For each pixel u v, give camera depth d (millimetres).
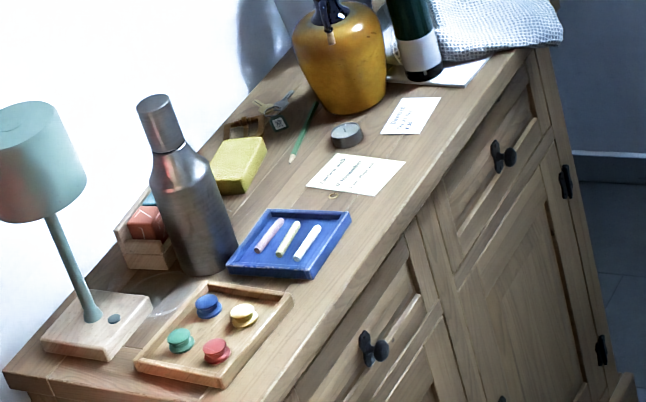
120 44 2047
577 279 2393
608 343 2519
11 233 1910
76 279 1830
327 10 2043
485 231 2121
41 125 1705
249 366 1728
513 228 2193
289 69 2266
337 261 1836
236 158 2050
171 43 2132
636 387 2690
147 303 1866
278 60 2342
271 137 2123
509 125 2162
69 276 1831
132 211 1963
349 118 2097
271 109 2181
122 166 2069
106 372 1806
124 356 1820
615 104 3088
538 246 2269
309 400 1805
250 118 2159
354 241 1858
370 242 1845
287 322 1771
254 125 2165
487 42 2097
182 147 1832
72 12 1967
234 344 1756
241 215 1987
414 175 1931
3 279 1905
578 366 2444
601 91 3087
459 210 2058
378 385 1918
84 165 2008
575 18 3016
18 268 1925
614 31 2984
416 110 2054
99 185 2035
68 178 1729
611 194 3169
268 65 2322
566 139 2318
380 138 2029
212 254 1883
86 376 1813
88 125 2008
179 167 1832
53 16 1940
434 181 1944
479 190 2107
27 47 1907
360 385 1883
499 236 2158
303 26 2072
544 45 2120
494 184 2133
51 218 1786
